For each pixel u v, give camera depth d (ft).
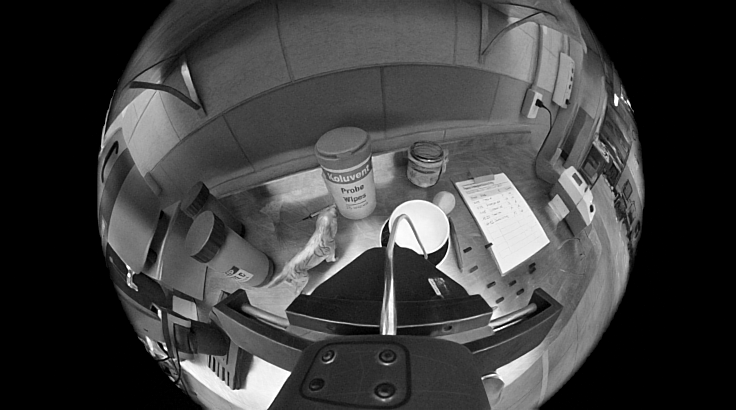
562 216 0.975
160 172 0.852
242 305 0.167
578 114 3.411
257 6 0.420
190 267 0.796
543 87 1.178
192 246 0.506
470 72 1.091
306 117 1.161
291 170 1.486
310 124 1.213
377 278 0.260
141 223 0.331
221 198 1.393
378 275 0.270
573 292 0.454
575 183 0.792
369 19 0.718
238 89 0.818
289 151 1.335
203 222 0.610
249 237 1.263
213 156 1.096
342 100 1.136
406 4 0.642
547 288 0.640
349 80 1.033
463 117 1.457
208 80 0.647
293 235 1.261
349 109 1.203
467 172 1.536
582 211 0.682
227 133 1.016
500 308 0.703
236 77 0.748
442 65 1.036
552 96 1.283
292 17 0.589
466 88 1.213
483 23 0.693
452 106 1.344
